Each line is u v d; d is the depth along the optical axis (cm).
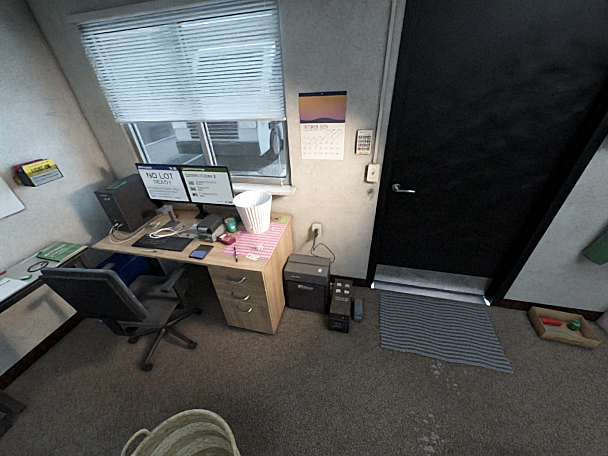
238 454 107.8
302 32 132.6
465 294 211.7
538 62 121.5
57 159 185.6
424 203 176.3
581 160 131.9
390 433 135.1
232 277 160.2
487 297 203.9
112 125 198.7
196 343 185.8
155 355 181.8
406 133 154.2
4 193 158.6
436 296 212.0
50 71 176.7
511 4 113.2
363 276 219.8
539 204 155.4
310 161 172.3
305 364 169.7
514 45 120.3
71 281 121.1
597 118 123.2
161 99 172.9
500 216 167.7
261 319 179.5
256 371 167.7
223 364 173.1
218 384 162.0
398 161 164.8
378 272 223.1
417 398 148.5
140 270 231.6
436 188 168.3
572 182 138.6
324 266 187.1
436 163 159.4
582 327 175.7
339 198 182.6
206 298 225.9
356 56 132.3
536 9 112.1
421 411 142.8
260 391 156.9
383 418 141.1
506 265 182.8
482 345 173.0
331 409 146.3
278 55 139.6
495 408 141.9
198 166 172.1
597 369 156.1
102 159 217.8
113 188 177.4
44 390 165.4
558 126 133.2
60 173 177.8
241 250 164.9
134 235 189.5
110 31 163.3
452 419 138.8
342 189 177.9
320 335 187.6
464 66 129.4
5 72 155.0
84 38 161.0
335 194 181.6
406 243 198.7
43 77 173.2
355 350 176.0
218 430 117.2
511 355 166.5
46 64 174.2
